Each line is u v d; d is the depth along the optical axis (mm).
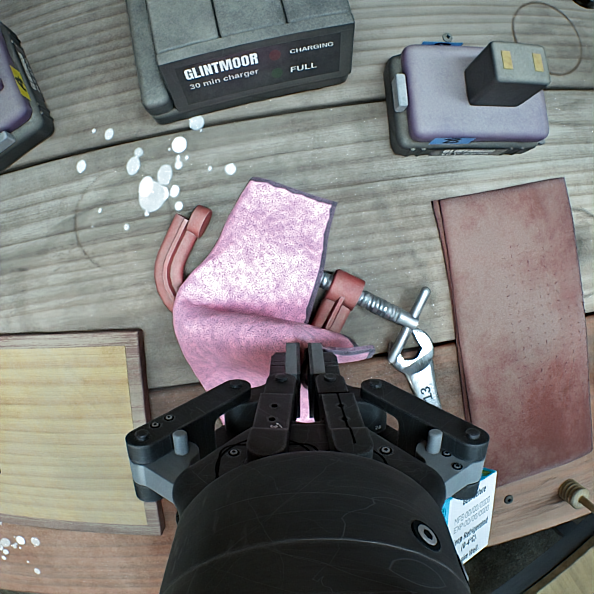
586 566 410
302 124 367
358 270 374
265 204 358
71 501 366
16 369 359
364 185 370
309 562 79
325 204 368
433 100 313
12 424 362
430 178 370
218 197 369
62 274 371
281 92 350
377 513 94
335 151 368
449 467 155
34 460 364
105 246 370
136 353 360
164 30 287
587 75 367
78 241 369
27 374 359
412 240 373
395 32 363
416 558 85
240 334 281
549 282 367
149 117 365
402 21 363
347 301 348
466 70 304
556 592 411
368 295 354
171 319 374
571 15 363
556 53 365
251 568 80
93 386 361
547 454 373
